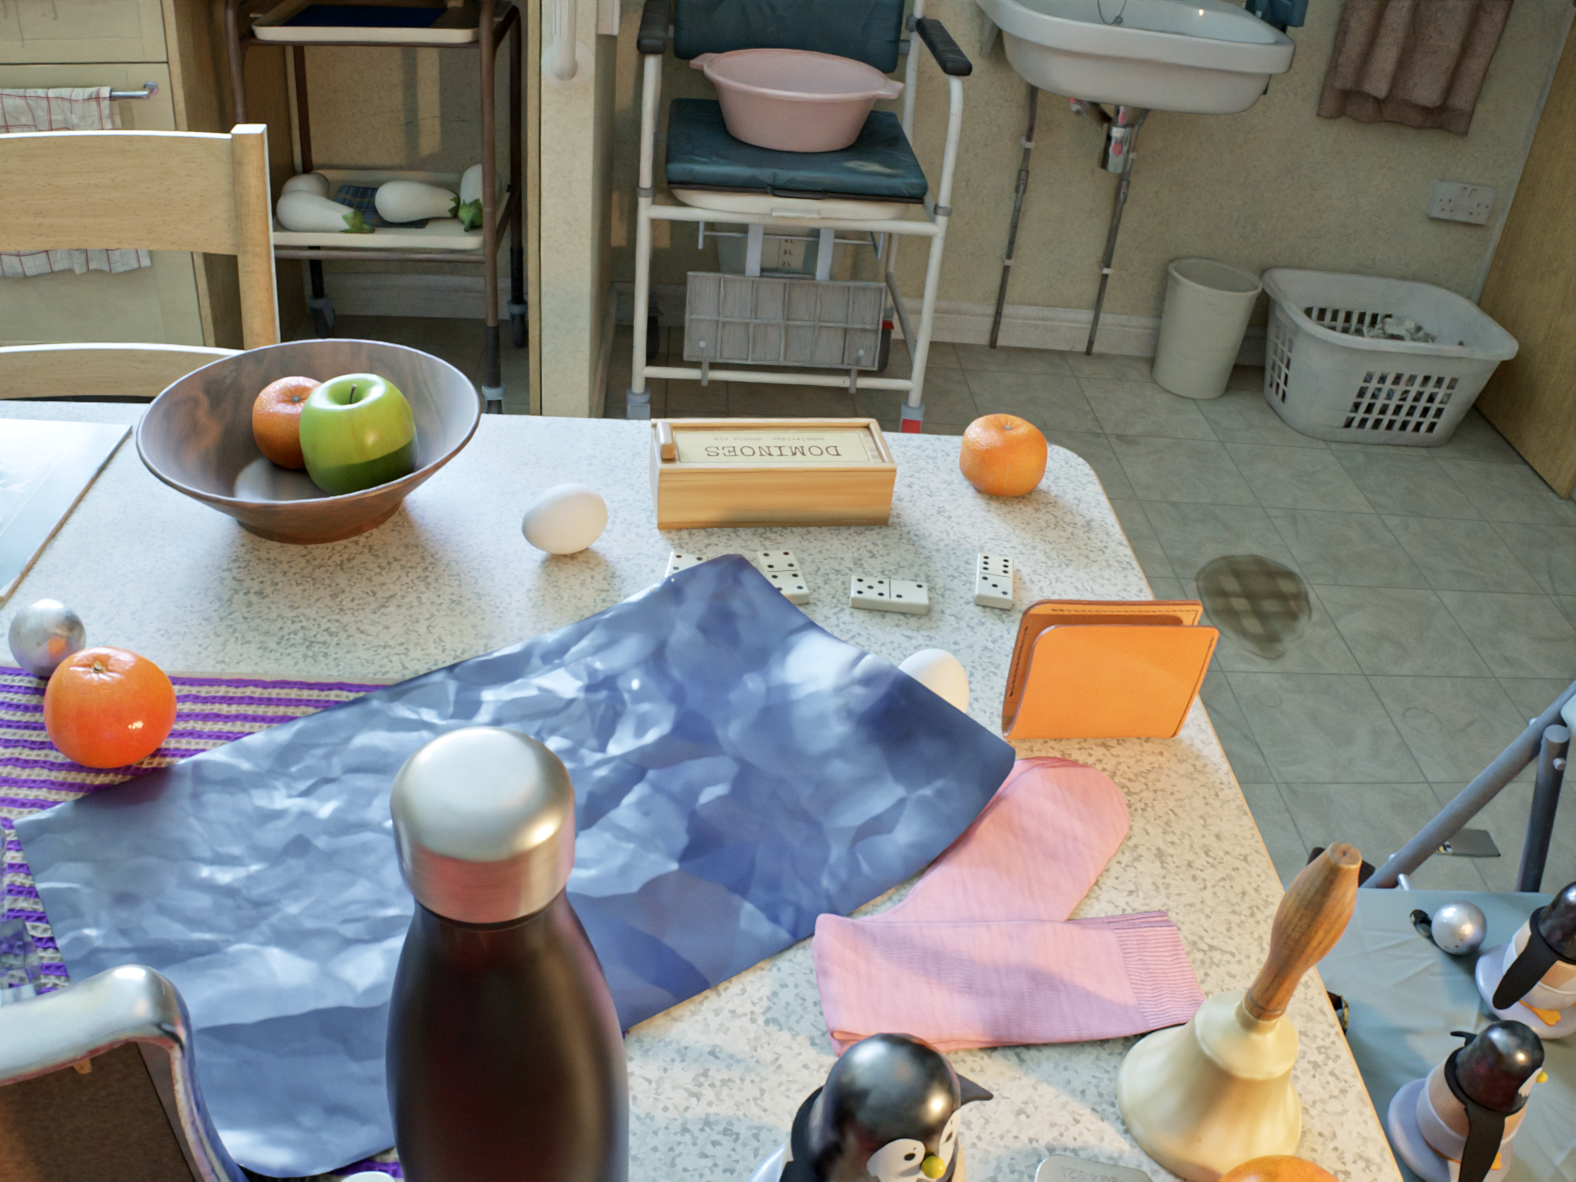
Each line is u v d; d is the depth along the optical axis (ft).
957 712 2.205
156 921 1.867
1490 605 7.299
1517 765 3.250
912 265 9.253
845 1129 1.299
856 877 2.075
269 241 3.875
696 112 7.672
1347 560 7.568
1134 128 7.829
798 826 2.160
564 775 0.999
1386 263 9.316
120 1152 1.329
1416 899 3.309
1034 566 2.844
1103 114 8.125
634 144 8.670
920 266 9.259
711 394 8.597
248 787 2.111
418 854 0.948
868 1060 1.315
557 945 1.051
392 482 2.529
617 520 2.866
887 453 2.885
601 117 7.088
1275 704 6.409
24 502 2.729
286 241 7.209
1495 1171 2.549
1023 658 2.327
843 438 2.951
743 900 2.022
